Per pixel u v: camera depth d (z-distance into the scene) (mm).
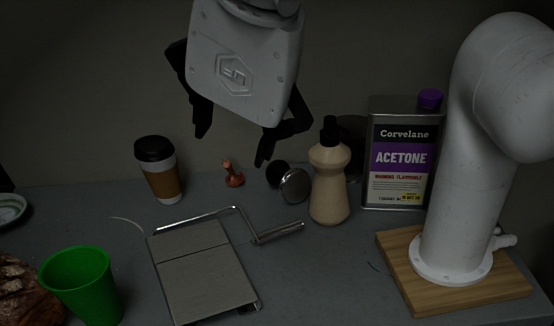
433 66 812
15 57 711
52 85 746
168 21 701
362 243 754
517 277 673
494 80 439
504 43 443
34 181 864
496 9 760
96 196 846
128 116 797
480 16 764
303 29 401
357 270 715
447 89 848
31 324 587
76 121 792
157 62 740
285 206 820
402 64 801
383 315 656
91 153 838
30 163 837
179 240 728
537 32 435
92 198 842
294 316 657
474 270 670
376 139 706
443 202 589
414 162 730
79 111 781
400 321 648
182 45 442
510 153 446
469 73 474
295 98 449
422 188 766
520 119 416
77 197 844
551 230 1180
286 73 410
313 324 647
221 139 853
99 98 769
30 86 743
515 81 417
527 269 709
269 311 664
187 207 823
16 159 828
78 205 829
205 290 658
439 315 654
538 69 404
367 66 794
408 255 698
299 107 455
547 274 1318
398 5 732
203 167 890
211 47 409
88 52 717
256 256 739
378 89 827
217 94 447
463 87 488
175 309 636
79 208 824
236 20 383
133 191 855
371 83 817
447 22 762
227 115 820
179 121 816
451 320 648
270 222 793
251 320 654
